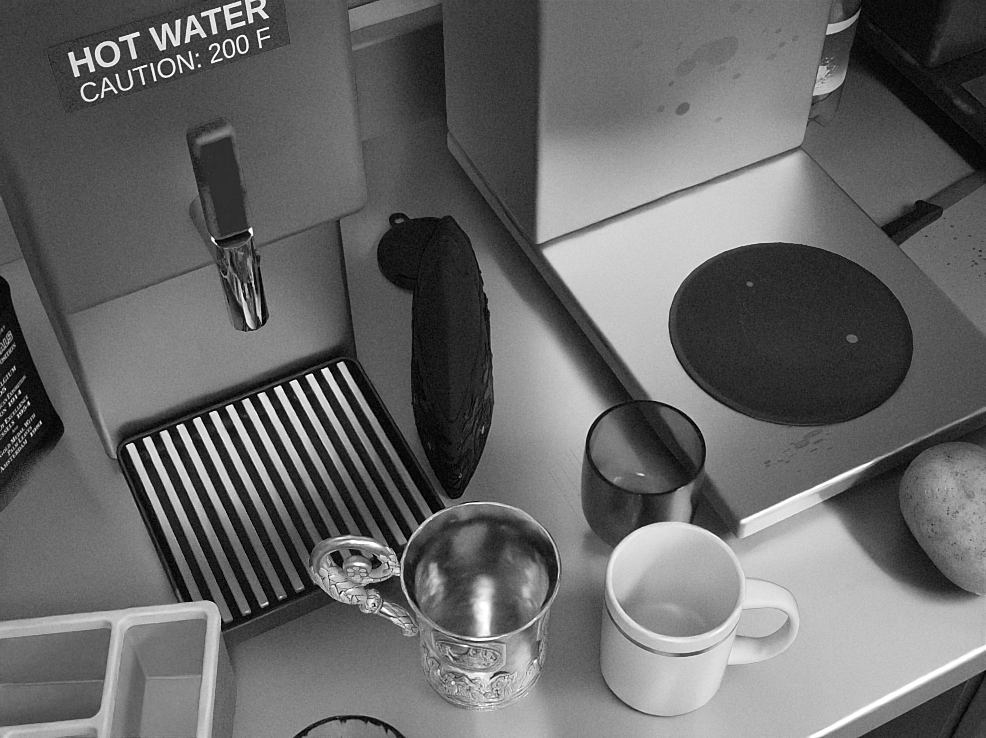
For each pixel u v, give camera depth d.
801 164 1.152
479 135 1.114
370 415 0.989
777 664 0.906
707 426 0.984
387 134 1.230
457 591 0.917
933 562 0.930
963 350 1.026
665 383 1.009
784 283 1.068
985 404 0.994
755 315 1.048
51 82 0.693
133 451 0.971
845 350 1.025
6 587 0.947
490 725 0.881
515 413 1.036
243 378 0.997
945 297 1.059
